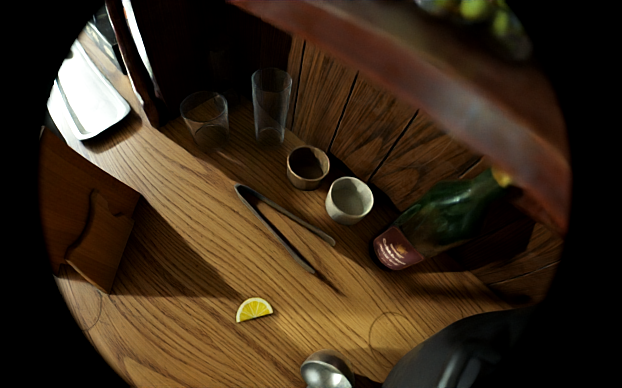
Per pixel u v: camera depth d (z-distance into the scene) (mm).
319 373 293
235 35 431
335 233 406
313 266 372
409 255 304
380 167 399
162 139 453
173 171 420
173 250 350
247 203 393
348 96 354
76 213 243
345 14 100
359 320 339
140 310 299
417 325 345
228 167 442
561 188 79
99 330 272
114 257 311
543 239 265
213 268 347
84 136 410
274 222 400
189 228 372
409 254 302
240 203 408
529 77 106
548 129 82
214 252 360
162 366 269
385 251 343
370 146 384
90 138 413
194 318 308
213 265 349
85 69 524
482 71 94
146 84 384
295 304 339
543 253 275
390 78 106
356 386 292
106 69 539
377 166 402
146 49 342
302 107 436
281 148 485
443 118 100
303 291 350
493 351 137
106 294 300
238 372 282
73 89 483
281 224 400
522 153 85
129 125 458
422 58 91
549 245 262
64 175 219
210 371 277
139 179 401
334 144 440
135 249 341
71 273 300
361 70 113
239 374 281
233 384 274
